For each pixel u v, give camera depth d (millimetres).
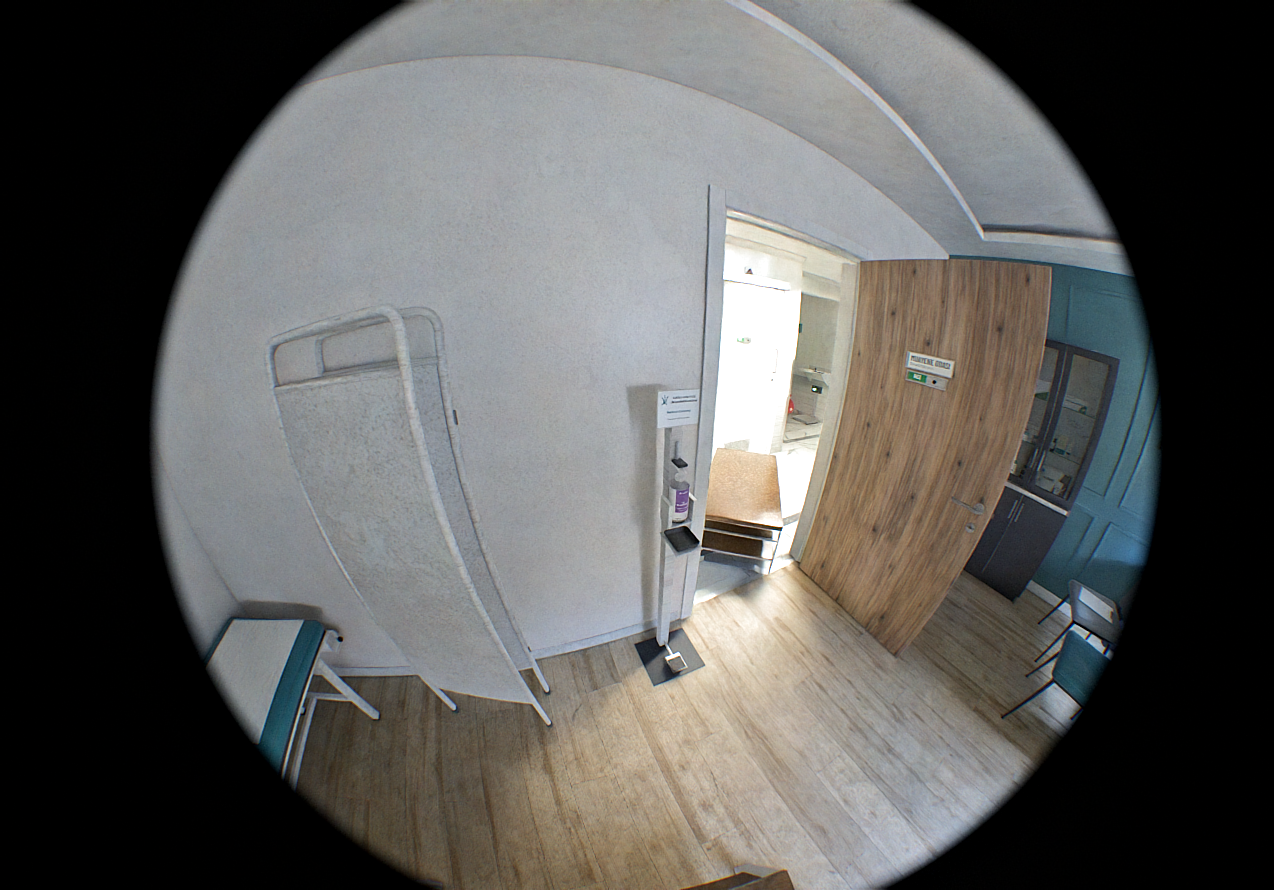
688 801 707
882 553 1376
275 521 612
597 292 894
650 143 757
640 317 978
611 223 827
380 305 389
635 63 571
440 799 541
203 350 324
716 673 1309
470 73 440
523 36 385
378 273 600
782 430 3966
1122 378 591
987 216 1055
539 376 915
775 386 3570
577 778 783
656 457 1194
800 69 507
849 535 1600
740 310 3015
